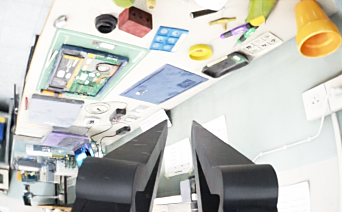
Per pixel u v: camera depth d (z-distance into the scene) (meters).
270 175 0.087
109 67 0.933
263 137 0.907
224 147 0.122
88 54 0.846
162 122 0.151
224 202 0.085
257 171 0.088
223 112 1.090
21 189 3.090
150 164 0.114
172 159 1.331
